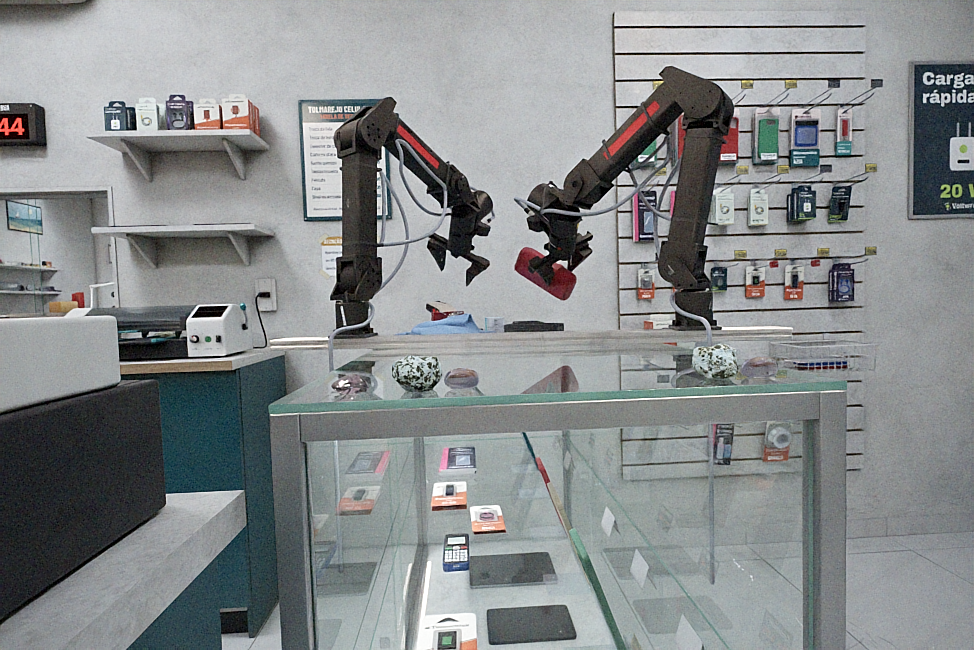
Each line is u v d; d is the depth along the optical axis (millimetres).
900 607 1634
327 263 1931
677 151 1921
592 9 1942
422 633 661
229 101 1769
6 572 245
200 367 1485
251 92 1889
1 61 1837
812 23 1972
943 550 1980
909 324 2069
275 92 1894
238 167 1844
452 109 1931
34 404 276
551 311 1987
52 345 287
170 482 1526
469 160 1944
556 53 1943
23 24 1835
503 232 1963
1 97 1843
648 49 1943
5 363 257
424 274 1954
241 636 1592
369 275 920
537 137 1953
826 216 2011
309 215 1911
